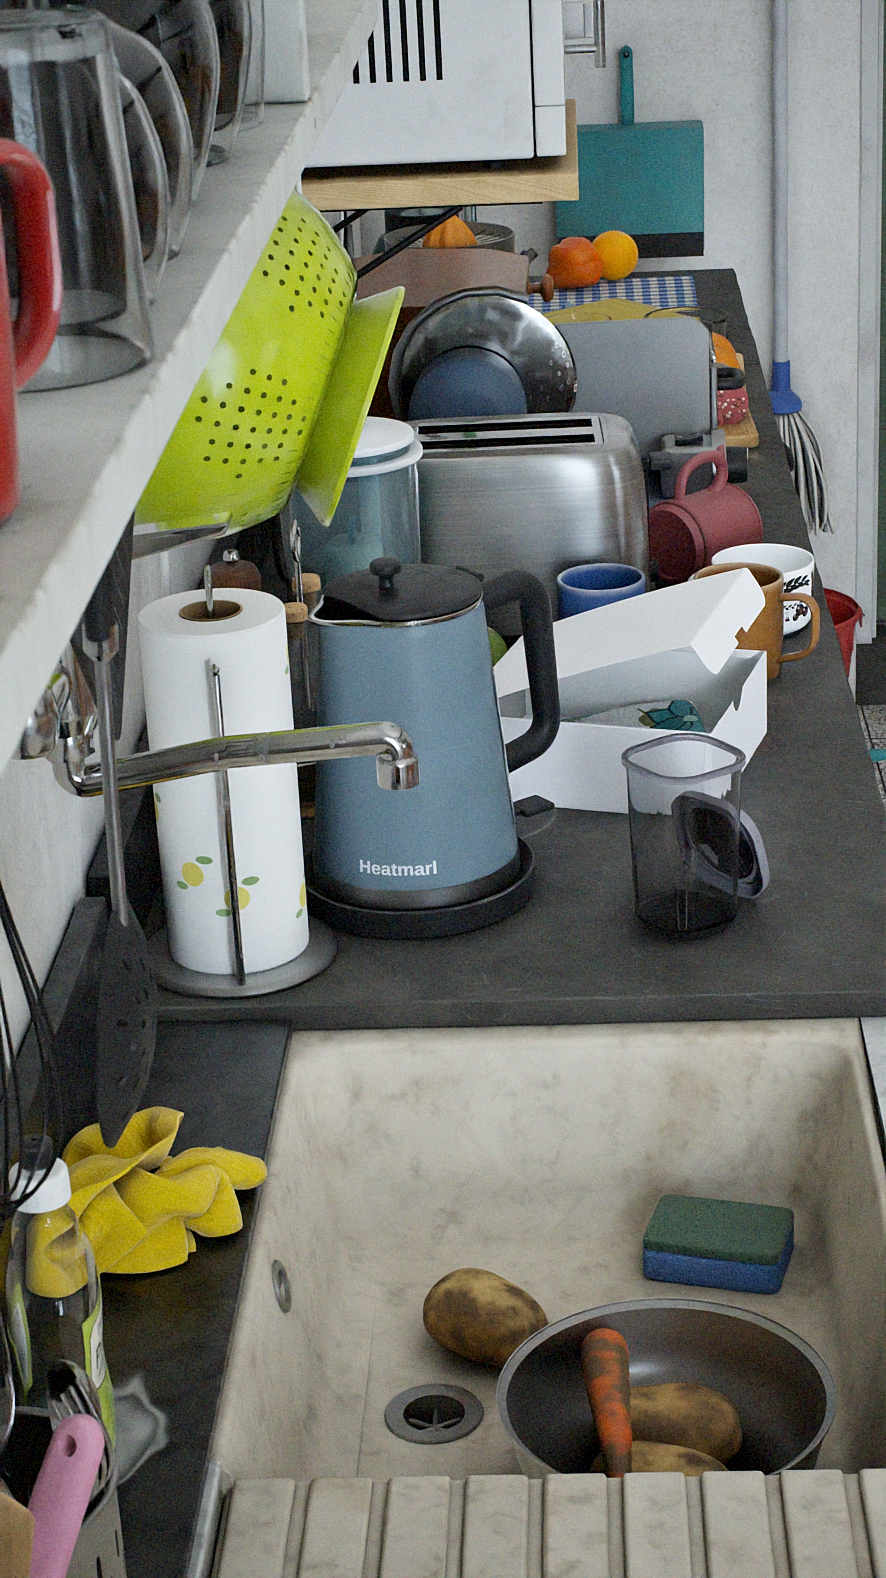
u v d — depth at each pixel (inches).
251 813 75.89
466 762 79.28
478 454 100.40
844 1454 65.37
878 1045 74.46
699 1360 66.73
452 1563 56.09
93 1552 47.69
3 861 66.60
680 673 93.97
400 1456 66.91
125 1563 54.79
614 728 86.82
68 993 69.84
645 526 101.99
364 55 102.73
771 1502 57.44
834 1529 56.21
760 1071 75.55
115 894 46.57
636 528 101.44
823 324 182.58
